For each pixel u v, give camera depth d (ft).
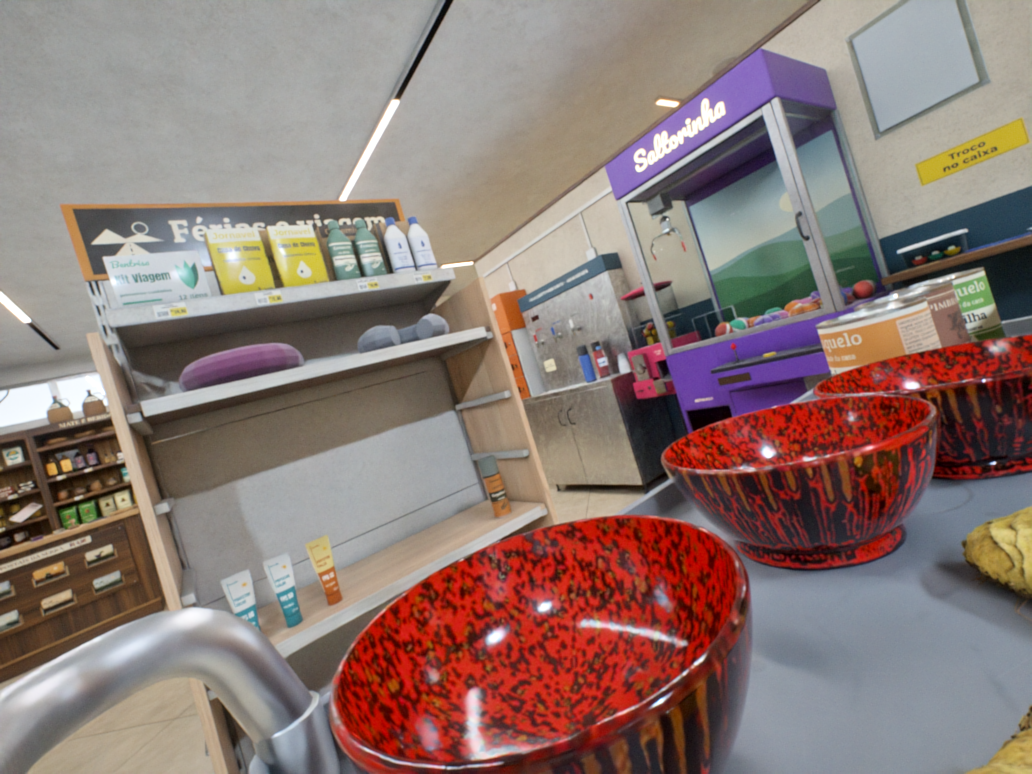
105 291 3.830
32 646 11.527
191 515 3.866
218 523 3.956
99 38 6.165
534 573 0.690
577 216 11.651
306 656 4.133
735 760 0.466
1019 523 0.555
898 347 1.195
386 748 0.454
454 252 19.758
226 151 8.976
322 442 4.530
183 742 6.173
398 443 4.944
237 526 4.026
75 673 0.468
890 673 0.513
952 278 1.593
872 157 6.977
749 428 1.034
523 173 14.082
